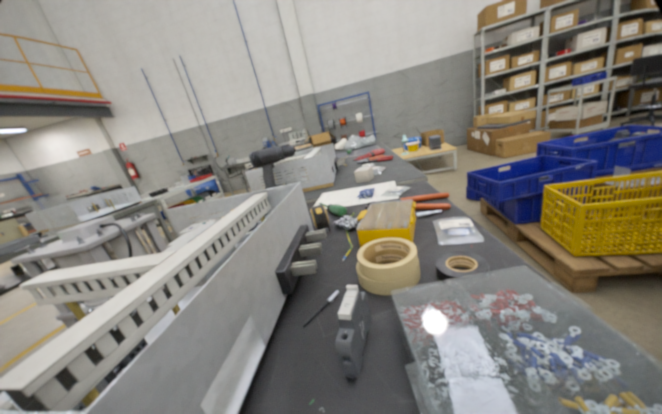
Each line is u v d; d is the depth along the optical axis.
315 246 0.449
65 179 7.737
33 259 1.186
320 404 0.249
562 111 4.048
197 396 0.198
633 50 4.241
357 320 0.277
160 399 0.169
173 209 0.655
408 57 5.194
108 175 7.446
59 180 7.785
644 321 1.095
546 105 4.677
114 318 0.222
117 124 6.776
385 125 5.761
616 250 1.282
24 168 7.800
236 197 0.620
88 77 6.407
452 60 5.101
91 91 6.535
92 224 1.311
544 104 4.712
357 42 5.231
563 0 4.137
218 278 0.246
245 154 6.545
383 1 4.914
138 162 7.124
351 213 0.737
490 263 0.388
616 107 4.618
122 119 6.698
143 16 5.678
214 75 5.914
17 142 7.482
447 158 4.775
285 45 5.453
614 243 1.267
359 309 0.288
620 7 4.354
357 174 1.051
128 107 6.545
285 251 0.428
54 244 1.320
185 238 0.472
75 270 0.365
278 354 0.318
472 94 5.270
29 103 5.083
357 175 1.053
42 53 6.356
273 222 0.400
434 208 0.620
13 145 7.544
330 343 0.315
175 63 5.949
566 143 2.049
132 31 5.833
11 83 6.794
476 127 4.788
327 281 0.444
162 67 6.030
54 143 7.304
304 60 5.375
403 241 0.419
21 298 3.009
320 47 5.367
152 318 0.259
